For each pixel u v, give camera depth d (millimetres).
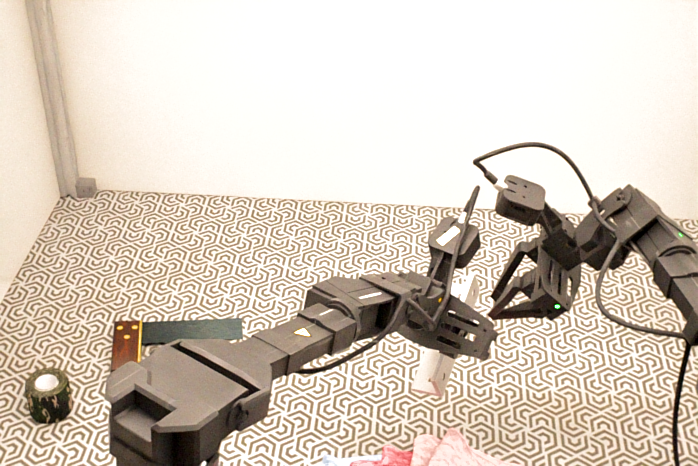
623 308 1630
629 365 1523
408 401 1461
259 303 1638
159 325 1582
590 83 1699
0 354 1539
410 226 1811
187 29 1707
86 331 1582
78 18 1713
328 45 1702
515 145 1105
